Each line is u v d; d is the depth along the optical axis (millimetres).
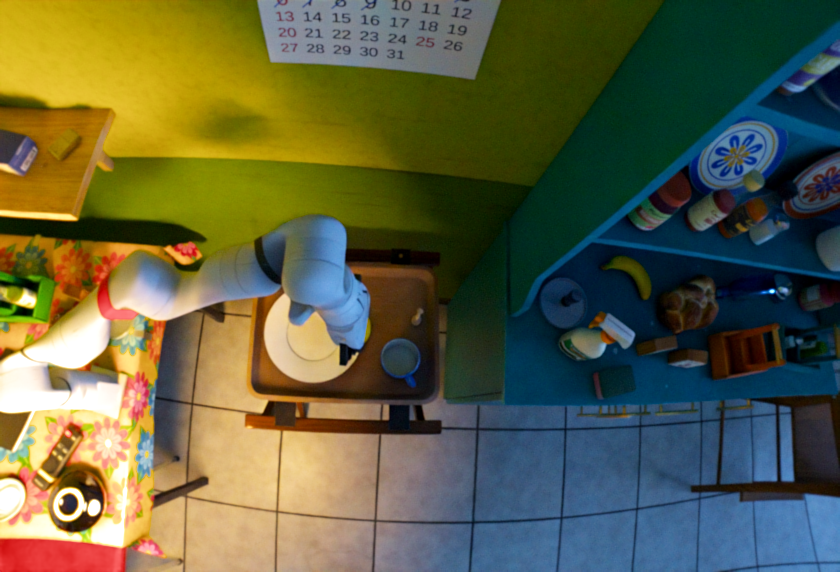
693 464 1808
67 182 585
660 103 438
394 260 1080
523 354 962
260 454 1610
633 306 1032
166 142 759
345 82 617
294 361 961
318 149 798
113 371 934
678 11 386
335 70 591
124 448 893
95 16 449
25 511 809
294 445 1641
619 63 530
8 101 601
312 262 460
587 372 968
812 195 682
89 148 607
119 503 850
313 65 580
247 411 1653
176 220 1136
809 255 711
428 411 1749
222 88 619
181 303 590
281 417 933
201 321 1730
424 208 1024
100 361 943
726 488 1558
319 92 639
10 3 431
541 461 1741
